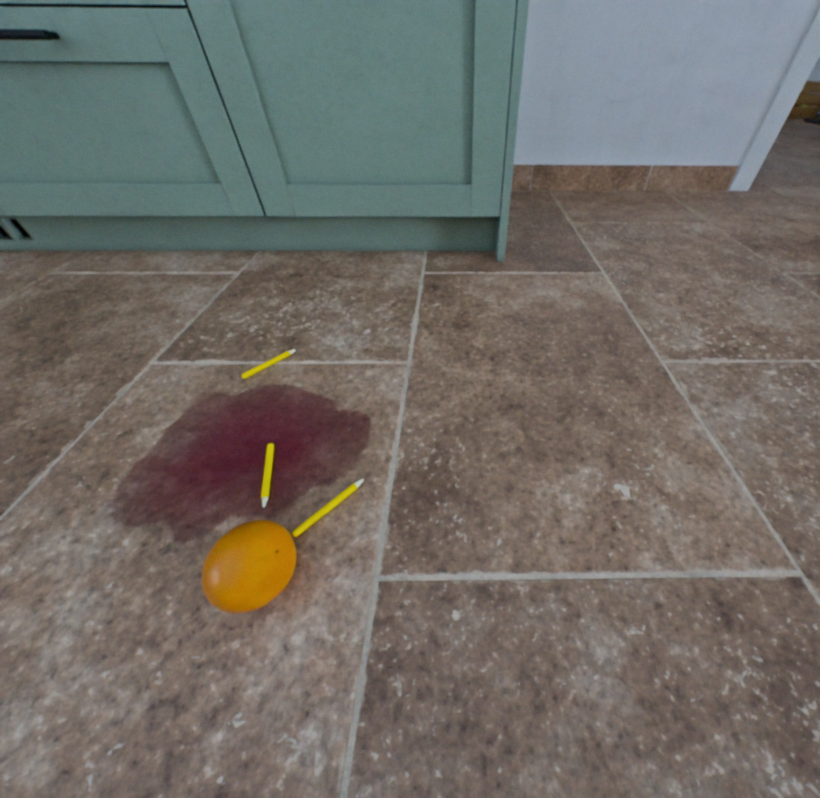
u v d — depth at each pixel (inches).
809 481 15.80
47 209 28.32
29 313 25.29
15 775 9.29
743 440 17.44
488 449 16.95
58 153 25.88
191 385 20.02
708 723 10.09
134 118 24.48
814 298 27.54
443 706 10.32
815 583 12.77
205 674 10.81
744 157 46.05
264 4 20.74
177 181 27.28
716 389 20.06
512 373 20.94
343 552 13.45
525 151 45.40
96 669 10.88
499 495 15.21
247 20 21.20
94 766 9.42
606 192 47.70
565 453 16.81
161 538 13.79
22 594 12.35
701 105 42.27
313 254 32.81
